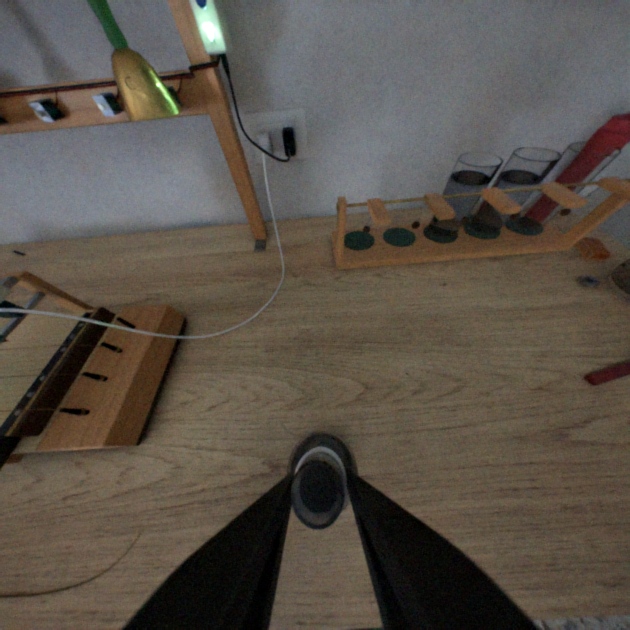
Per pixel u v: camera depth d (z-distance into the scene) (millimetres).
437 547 53
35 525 215
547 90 367
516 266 387
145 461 242
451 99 369
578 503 199
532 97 373
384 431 244
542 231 414
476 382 270
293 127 383
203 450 245
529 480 211
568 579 173
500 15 297
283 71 330
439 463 224
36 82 325
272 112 364
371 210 293
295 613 172
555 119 402
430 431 241
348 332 326
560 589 171
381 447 235
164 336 287
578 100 380
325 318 345
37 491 232
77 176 438
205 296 392
